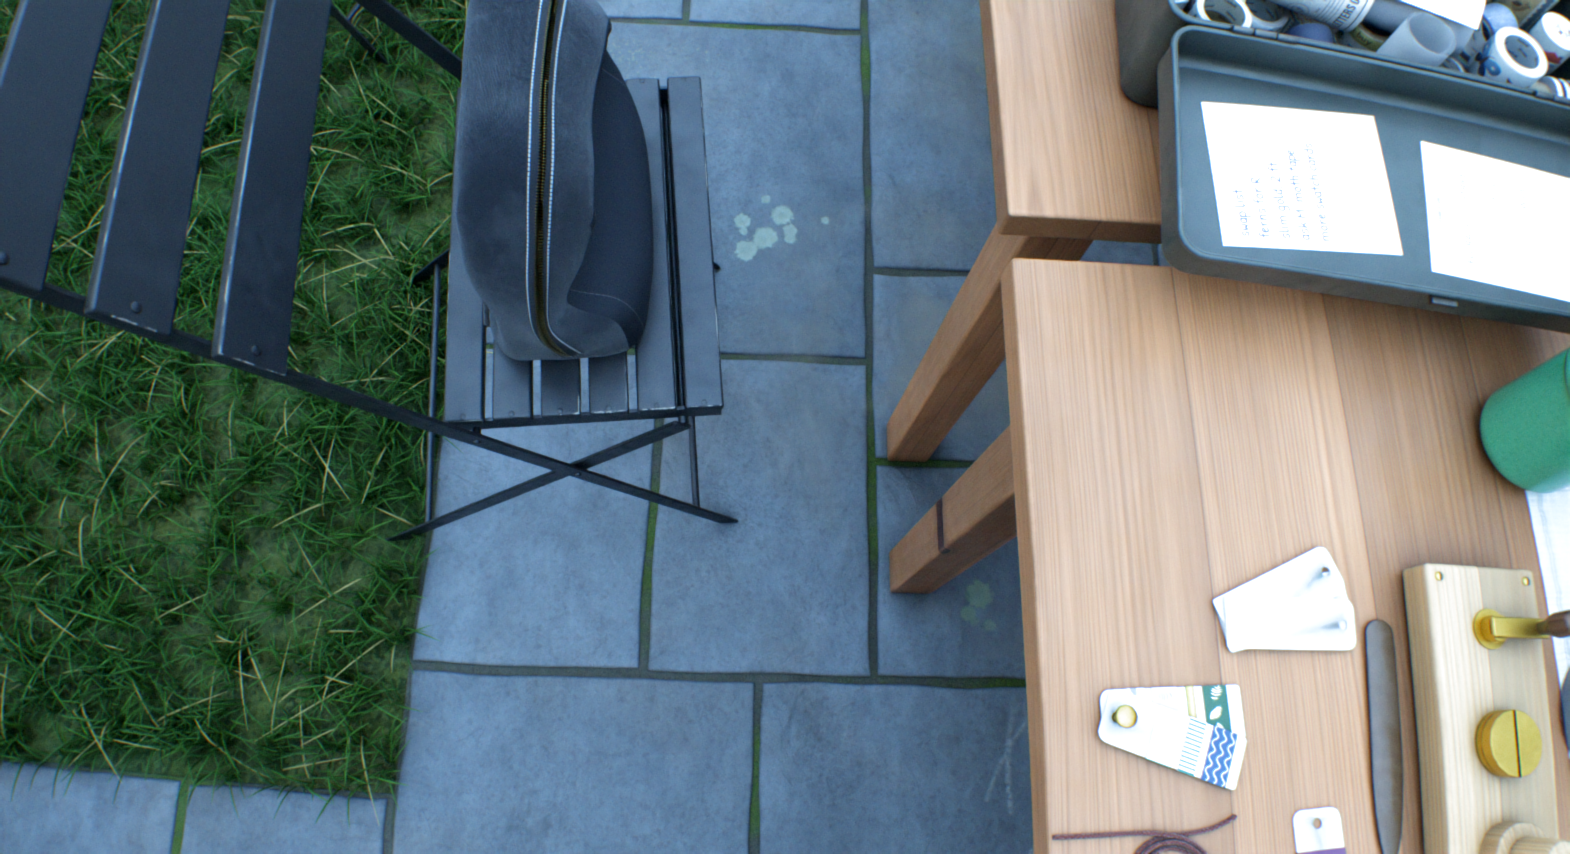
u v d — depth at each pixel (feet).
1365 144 1.855
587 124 2.218
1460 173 1.851
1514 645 1.624
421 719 3.858
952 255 4.694
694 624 4.042
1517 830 1.470
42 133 1.691
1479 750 1.548
